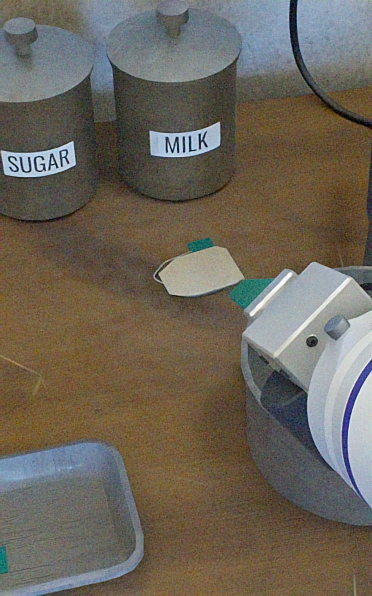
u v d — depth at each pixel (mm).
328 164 1082
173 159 1012
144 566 796
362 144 1101
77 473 843
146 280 983
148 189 1042
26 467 834
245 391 899
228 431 873
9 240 1021
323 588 781
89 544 804
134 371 915
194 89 967
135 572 793
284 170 1078
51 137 974
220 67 965
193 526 817
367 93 1155
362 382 537
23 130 964
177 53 967
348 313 616
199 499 832
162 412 886
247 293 733
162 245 1012
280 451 793
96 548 801
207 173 1032
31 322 953
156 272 986
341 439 546
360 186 1060
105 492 832
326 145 1101
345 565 793
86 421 882
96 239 1019
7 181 1005
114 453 829
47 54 969
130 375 912
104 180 1073
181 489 838
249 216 1035
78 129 988
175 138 996
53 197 1015
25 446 867
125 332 943
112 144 1109
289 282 666
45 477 839
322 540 807
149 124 992
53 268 996
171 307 961
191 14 1008
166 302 965
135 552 774
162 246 1011
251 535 811
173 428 876
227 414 884
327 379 573
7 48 975
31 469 836
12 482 836
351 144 1101
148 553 802
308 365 616
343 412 544
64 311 961
